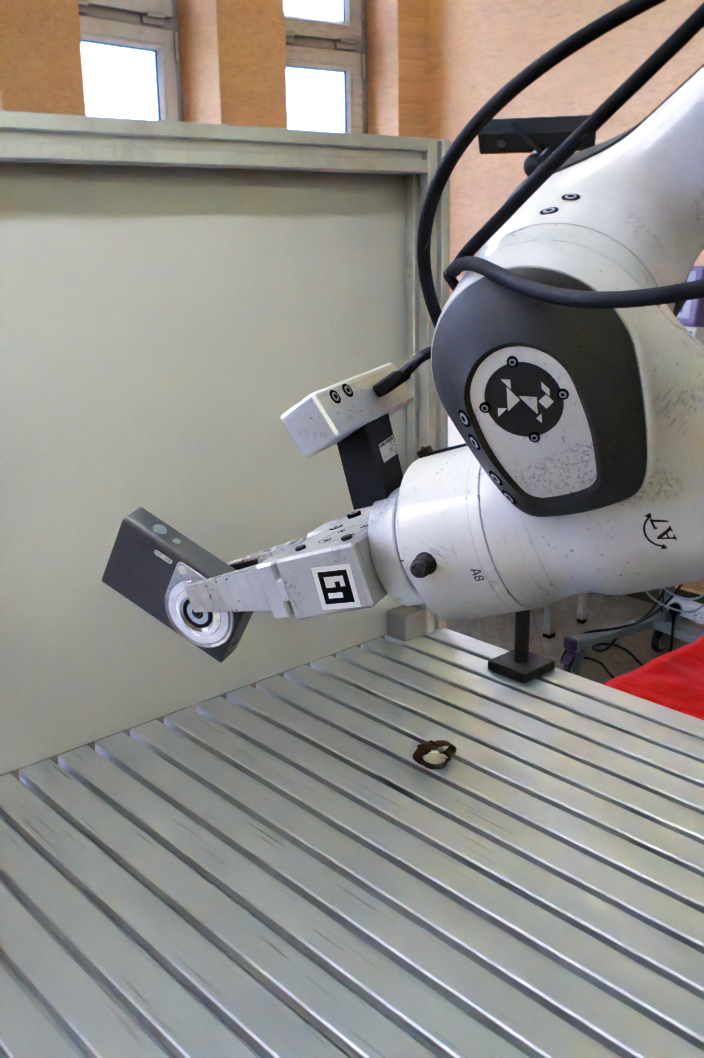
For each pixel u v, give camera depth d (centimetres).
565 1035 69.3
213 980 75.1
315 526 127.2
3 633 101.7
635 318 40.4
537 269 40.1
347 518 59.4
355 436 52.9
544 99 369.9
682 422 41.7
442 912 82.3
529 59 371.0
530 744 109.1
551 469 42.5
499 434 42.4
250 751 108.7
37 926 81.3
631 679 166.6
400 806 97.7
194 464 113.2
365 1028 70.3
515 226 44.8
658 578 45.8
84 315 100.9
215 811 97.4
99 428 104.4
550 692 121.3
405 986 74.2
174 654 116.4
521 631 125.6
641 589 47.2
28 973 76.1
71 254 98.7
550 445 41.8
